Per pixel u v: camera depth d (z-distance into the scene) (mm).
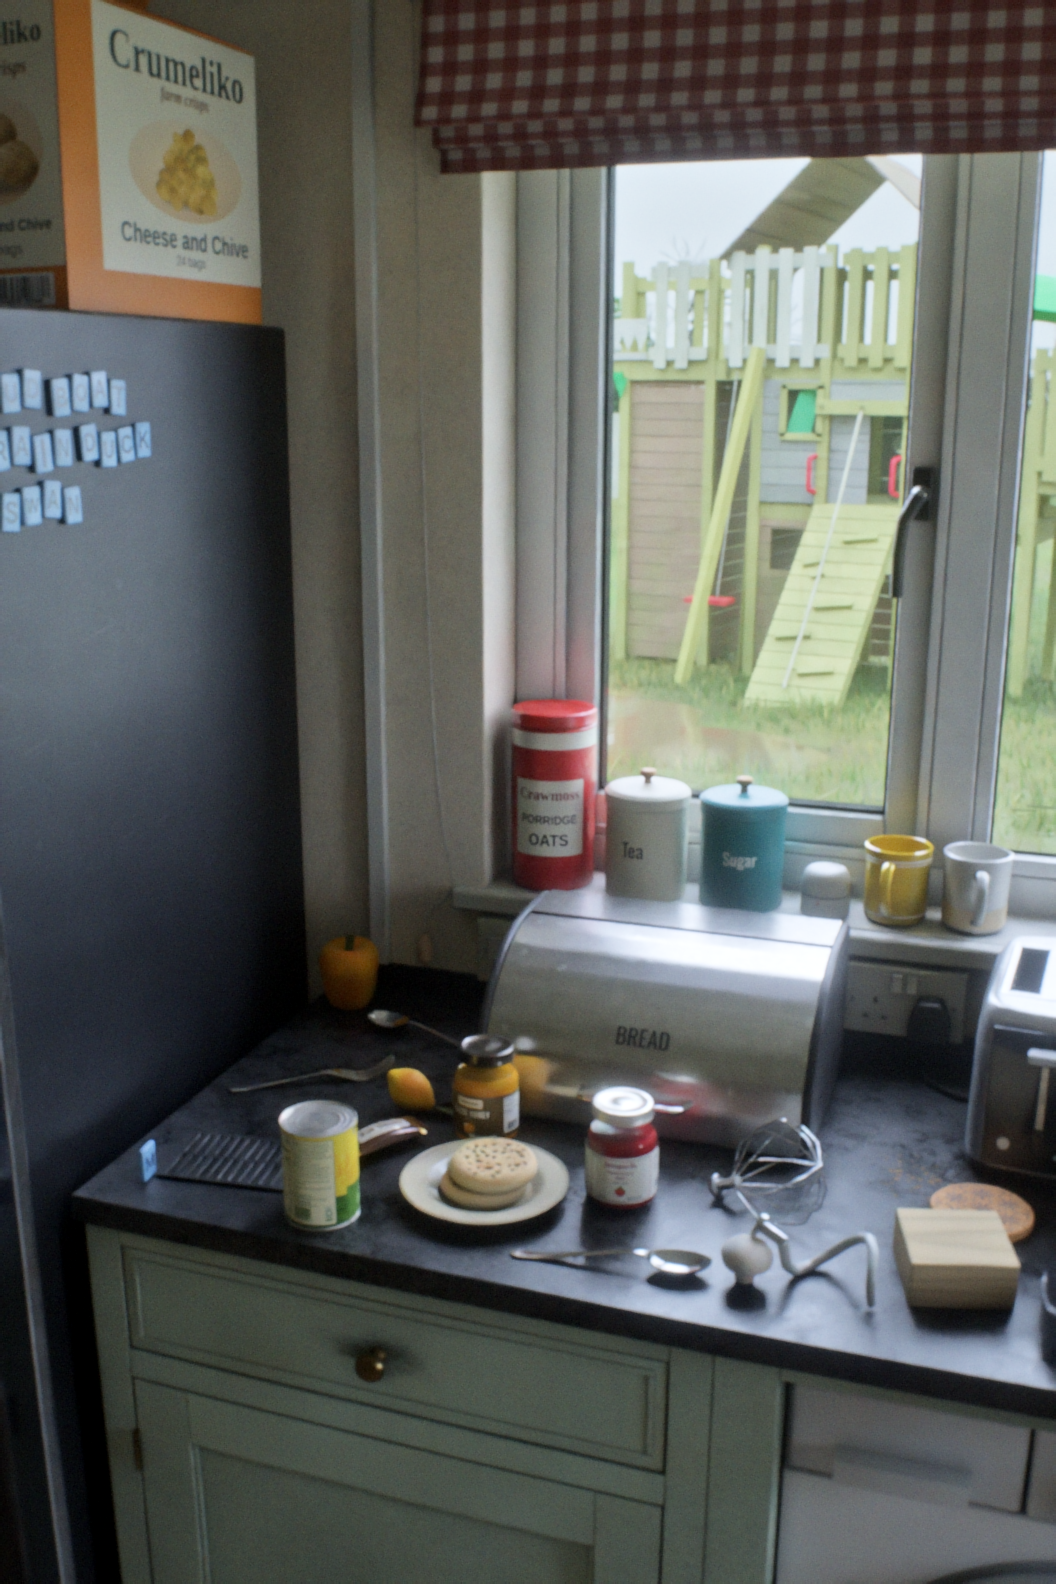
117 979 1616
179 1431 1555
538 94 1619
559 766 1902
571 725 1892
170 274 1605
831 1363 1257
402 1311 1420
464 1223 1450
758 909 1862
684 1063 1602
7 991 1434
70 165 1437
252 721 1850
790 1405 1366
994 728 1820
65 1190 1555
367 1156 1579
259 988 1928
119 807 1592
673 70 1575
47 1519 1567
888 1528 1360
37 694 1442
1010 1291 1301
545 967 1694
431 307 1803
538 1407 1396
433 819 1974
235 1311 1489
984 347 1716
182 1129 1634
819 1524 1383
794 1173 1546
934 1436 1316
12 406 1356
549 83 1618
